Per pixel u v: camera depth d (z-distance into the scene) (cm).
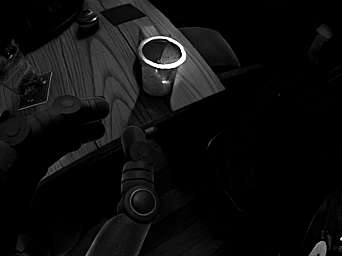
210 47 55.9
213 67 56.6
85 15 24.9
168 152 103.5
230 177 60.2
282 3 33.1
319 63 38.4
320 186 55.4
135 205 8.1
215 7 60.7
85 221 82.4
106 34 30.7
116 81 28.6
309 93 49.8
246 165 63.1
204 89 32.6
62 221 64.8
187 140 108.3
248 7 46.6
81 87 26.7
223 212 102.7
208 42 56.5
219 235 94.3
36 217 60.7
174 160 103.2
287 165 69.9
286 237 94.0
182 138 107.9
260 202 111.0
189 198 99.9
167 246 89.8
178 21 70.6
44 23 27.3
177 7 82.0
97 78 27.8
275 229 109.2
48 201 64.8
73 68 27.1
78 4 31.2
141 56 19.8
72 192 84.4
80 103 8.9
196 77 32.9
